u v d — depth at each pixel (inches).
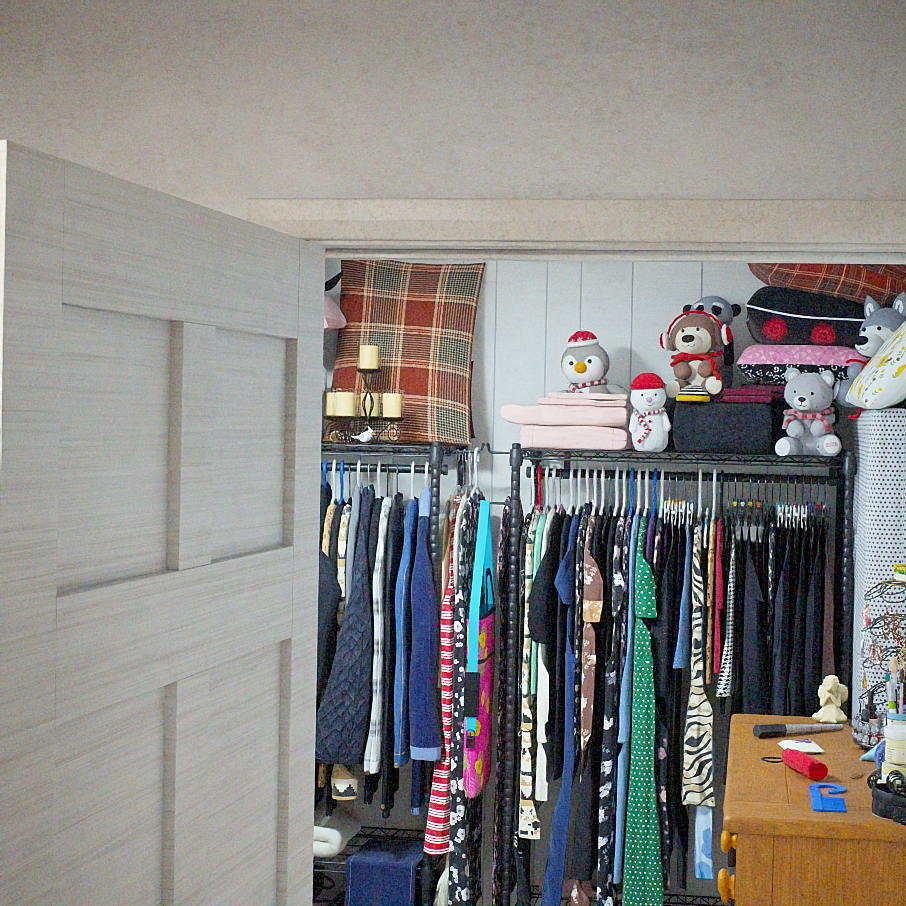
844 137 82.04
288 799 82.57
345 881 210.26
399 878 188.91
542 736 184.91
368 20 85.79
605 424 186.03
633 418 185.39
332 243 86.27
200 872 71.28
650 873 182.35
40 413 56.05
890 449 163.19
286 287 80.29
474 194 85.04
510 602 186.48
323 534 190.62
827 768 131.63
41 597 56.45
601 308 204.04
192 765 70.12
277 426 81.24
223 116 87.11
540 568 184.67
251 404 77.61
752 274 201.05
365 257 87.78
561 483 205.14
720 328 189.98
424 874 188.24
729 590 181.90
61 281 57.29
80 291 58.76
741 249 83.89
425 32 85.32
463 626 185.61
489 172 84.90
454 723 185.75
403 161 85.61
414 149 85.50
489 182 84.91
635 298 203.36
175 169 87.57
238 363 75.82
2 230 53.34
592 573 183.73
